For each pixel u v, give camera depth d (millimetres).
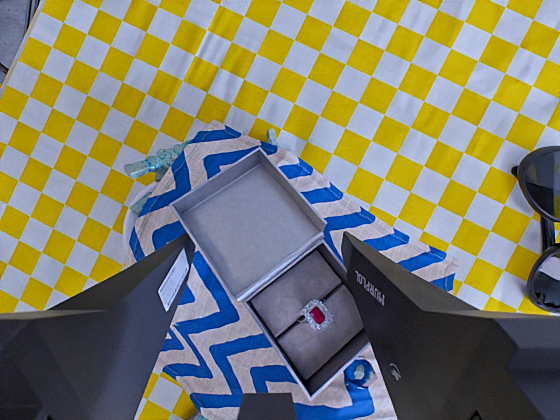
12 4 894
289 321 123
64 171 258
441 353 65
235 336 207
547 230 231
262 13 247
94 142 256
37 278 260
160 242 192
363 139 244
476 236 239
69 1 256
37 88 259
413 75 241
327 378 108
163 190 204
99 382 68
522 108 237
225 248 119
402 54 241
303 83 246
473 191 239
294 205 126
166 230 193
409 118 241
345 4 243
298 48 246
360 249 106
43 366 52
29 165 260
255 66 248
